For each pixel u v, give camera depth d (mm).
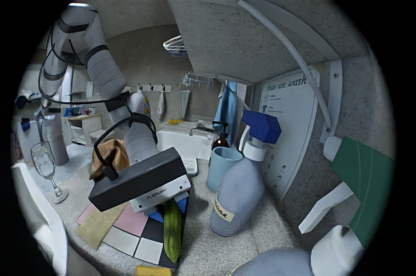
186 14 77
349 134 55
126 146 193
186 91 1322
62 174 205
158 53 1175
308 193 110
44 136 878
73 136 1211
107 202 83
